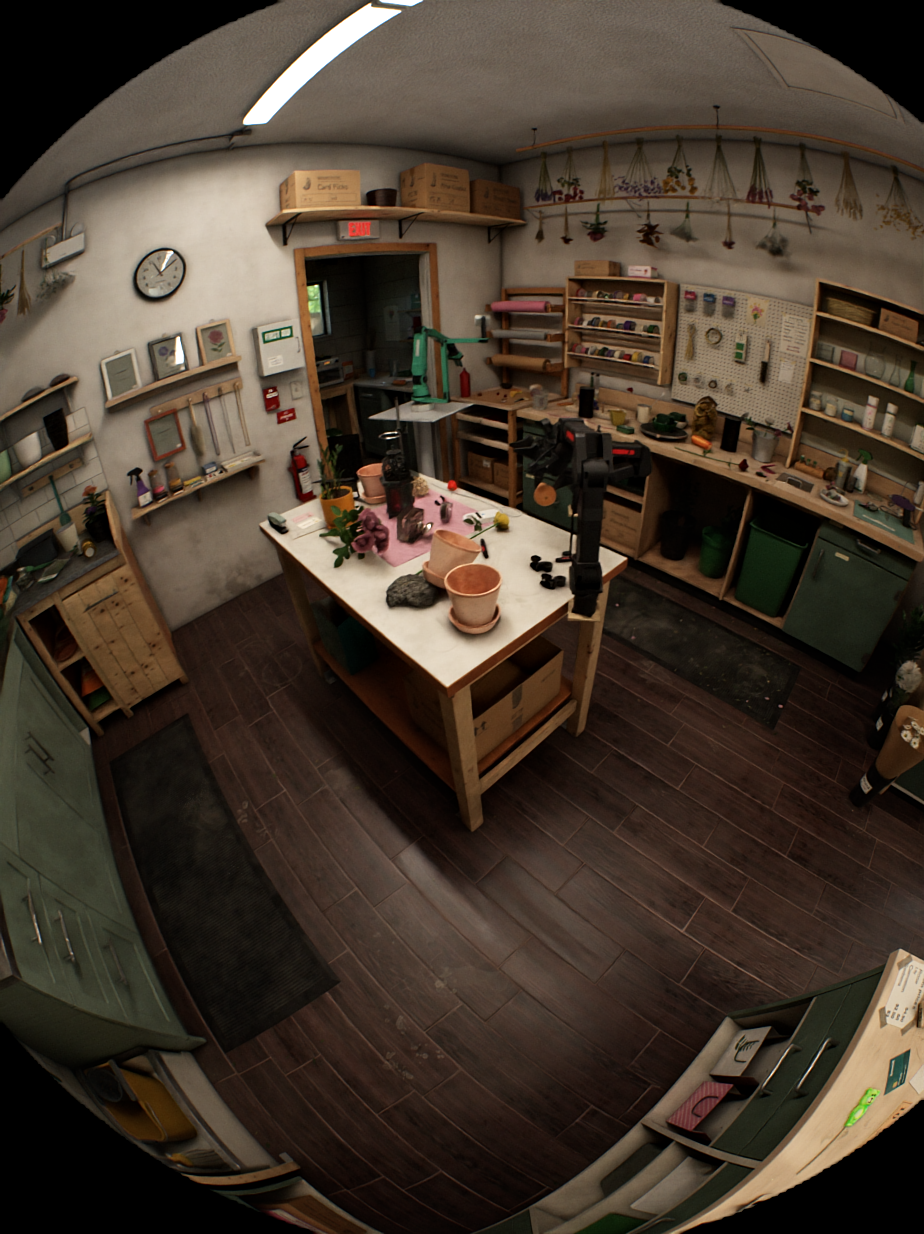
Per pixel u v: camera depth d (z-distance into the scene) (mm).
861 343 1648
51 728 1264
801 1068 375
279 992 1029
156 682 1996
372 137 1683
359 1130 663
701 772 1740
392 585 1238
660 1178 342
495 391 3474
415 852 1515
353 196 1799
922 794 1310
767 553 2194
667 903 1312
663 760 1806
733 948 1133
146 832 1432
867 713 1875
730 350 2249
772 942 1116
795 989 948
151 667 1947
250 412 2347
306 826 1573
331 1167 508
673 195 1756
